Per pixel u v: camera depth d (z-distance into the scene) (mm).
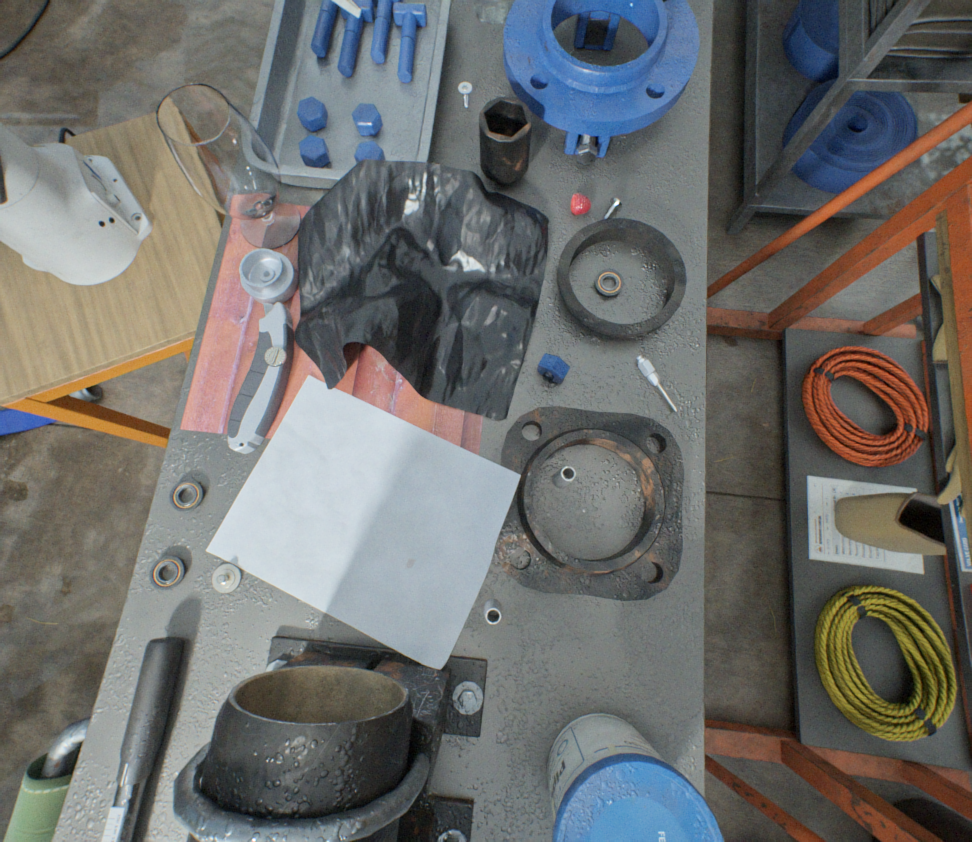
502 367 533
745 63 1693
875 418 1336
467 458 518
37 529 1344
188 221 758
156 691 445
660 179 596
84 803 449
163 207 763
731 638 1284
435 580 491
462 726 455
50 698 1253
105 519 1350
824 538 1263
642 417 510
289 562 494
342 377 511
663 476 496
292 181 579
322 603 486
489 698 467
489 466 508
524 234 553
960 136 1624
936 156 1608
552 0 548
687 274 567
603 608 486
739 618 1295
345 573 492
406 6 622
